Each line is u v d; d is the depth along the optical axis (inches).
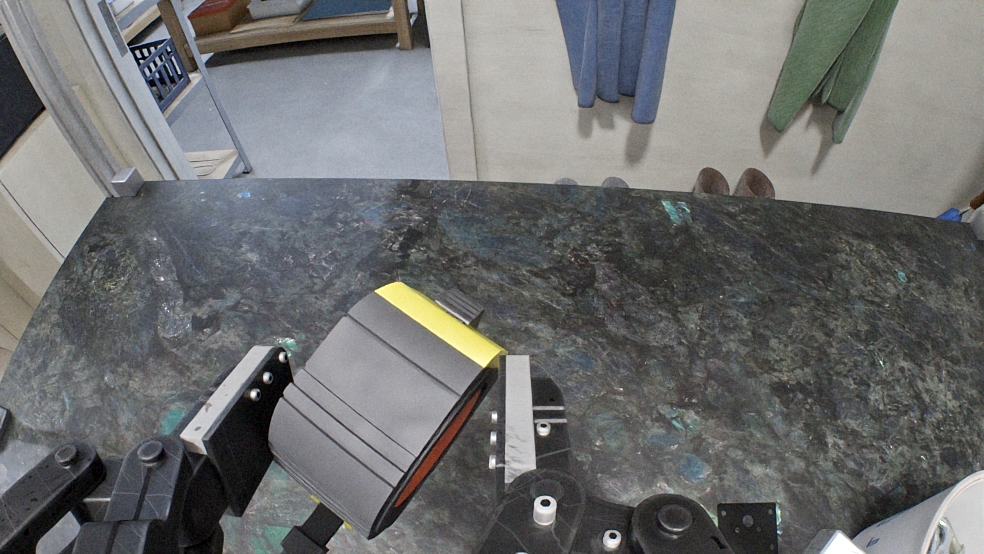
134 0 49.05
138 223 25.28
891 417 15.46
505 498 2.61
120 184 26.12
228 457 3.26
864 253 20.82
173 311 21.05
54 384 18.47
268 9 105.13
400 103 89.10
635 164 44.30
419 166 76.89
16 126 33.93
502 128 42.76
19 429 16.75
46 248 38.40
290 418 3.62
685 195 23.88
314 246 23.09
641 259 21.47
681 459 15.77
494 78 38.71
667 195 23.93
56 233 39.53
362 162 78.57
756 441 15.82
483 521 14.98
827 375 17.08
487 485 15.76
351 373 3.73
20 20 16.41
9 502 1.99
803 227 22.12
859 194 42.71
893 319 18.29
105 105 42.04
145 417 17.55
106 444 16.66
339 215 24.32
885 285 19.50
